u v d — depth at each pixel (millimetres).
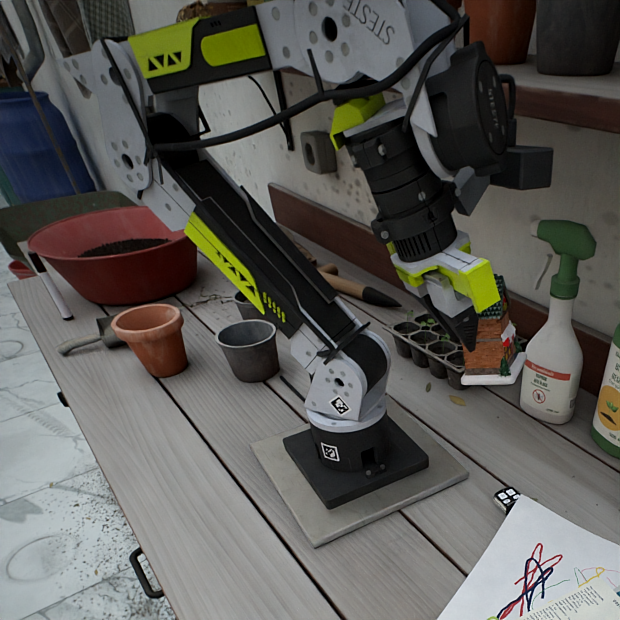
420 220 408
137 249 1074
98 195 2646
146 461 681
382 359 561
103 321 901
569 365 661
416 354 828
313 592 531
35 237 995
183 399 784
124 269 946
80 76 427
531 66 532
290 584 539
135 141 443
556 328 646
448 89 339
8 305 3038
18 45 3070
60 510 1834
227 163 1505
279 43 354
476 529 591
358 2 317
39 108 2518
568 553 562
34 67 2600
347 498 603
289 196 1250
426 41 320
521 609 513
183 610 517
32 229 2505
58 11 1834
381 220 430
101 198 2648
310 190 1207
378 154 370
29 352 2639
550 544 568
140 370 845
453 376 779
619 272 679
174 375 833
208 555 567
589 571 546
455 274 410
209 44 367
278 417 749
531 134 686
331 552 569
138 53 390
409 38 320
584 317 757
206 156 489
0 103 2577
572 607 513
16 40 3064
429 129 349
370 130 369
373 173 393
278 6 339
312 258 1133
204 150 489
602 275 701
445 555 570
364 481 610
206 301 1013
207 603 523
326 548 573
